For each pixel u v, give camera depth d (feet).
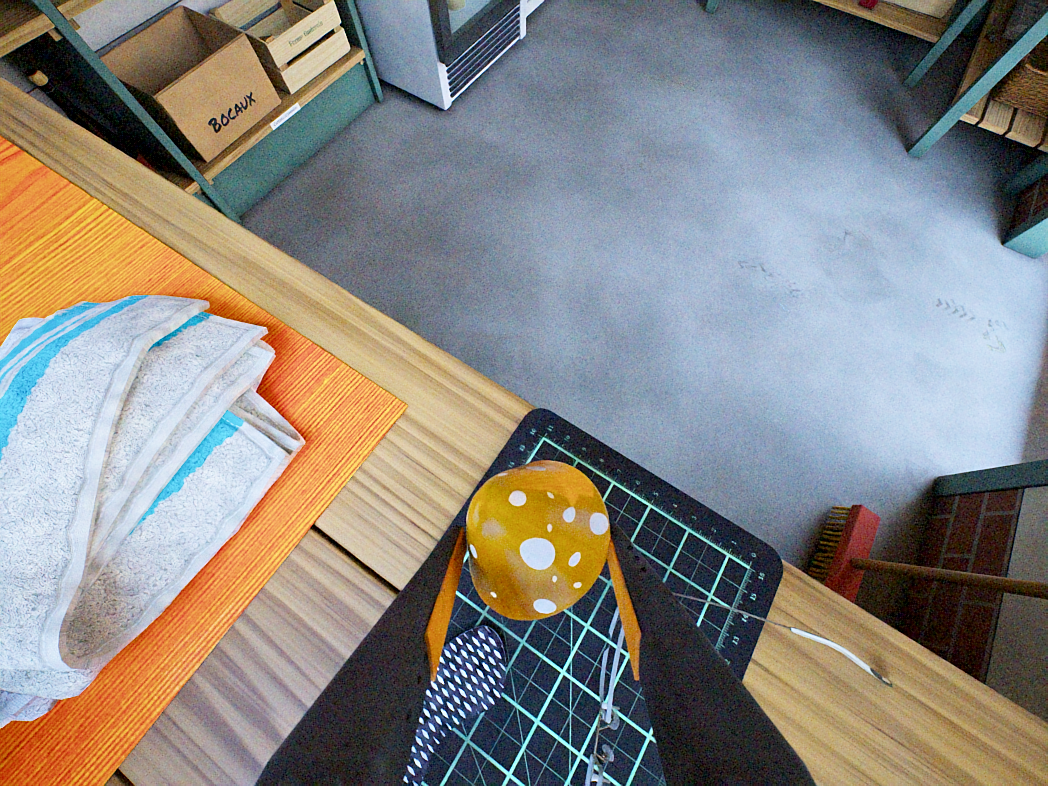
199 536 0.711
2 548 0.577
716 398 4.019
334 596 0.726
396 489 0.795
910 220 4.864
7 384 0.658
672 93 5.610
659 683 0.319
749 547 0.757
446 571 0.464
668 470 3.759
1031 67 4.409
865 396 4.049
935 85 5.750
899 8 5.459
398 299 4.371
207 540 0.714
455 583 0.490
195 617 0.709
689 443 3.853
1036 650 2.450
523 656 0.690
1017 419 3.986
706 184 5.022
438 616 0.410
